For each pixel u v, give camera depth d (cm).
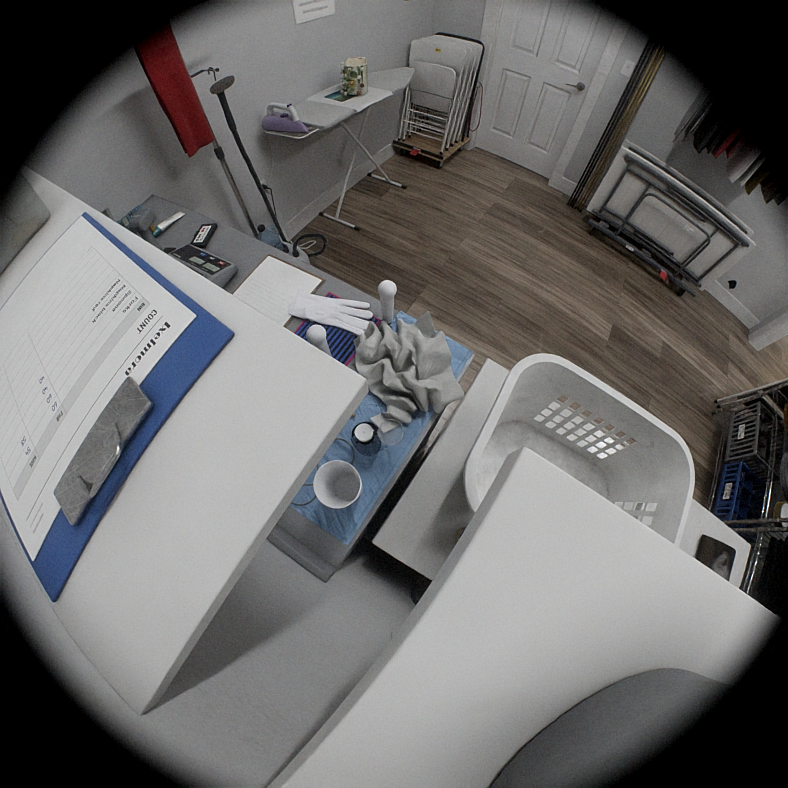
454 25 149.1
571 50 132.2
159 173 99.9
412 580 105.3
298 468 15.6
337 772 7.7
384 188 225.4
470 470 51.1
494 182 232.7
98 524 14.0
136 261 19.7
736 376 181.2
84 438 14.6
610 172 167.6
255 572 41.0
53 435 15.0
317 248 203.5
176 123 76.7
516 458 12.1
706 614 9.4
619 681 8.6
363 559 93.5
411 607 71.8
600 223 201.8
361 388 17.2
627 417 57.1
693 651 8.9
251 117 118.5
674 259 184.4
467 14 137.3
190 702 14.0
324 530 65.2
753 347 191.7
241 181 141.8
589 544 10.8
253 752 13.0
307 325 80.1
